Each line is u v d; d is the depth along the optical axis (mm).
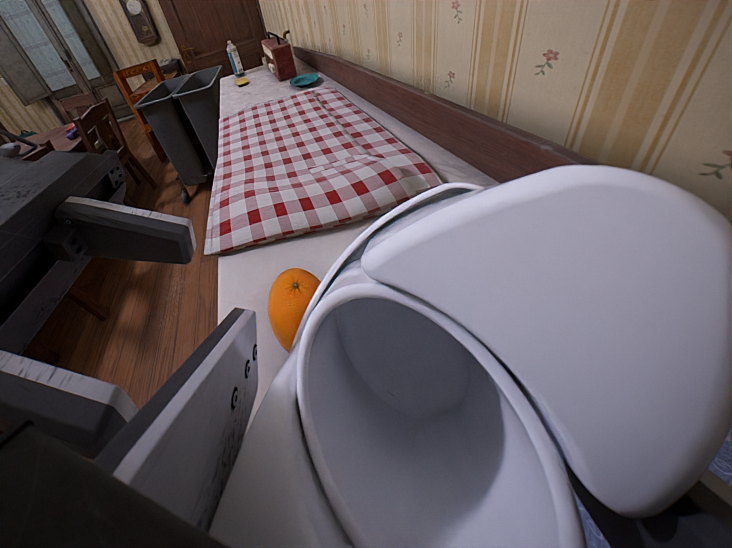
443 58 446
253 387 67
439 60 456
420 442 64
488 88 381
